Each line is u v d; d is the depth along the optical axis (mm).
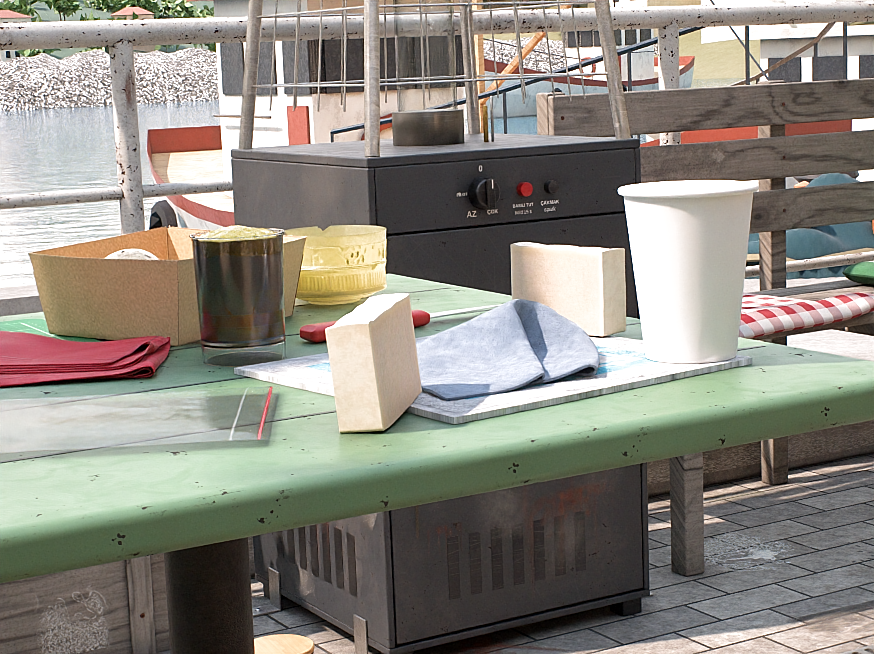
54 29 2966
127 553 816
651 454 967
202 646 1201
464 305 1431
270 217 2860
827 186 3675
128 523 814
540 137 2949
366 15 2558
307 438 951
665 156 3449
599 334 1216
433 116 2817
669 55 3636
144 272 1273
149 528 819
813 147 3642
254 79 2935
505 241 2684
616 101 2781
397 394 985
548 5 2899
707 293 1092
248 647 1220
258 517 848
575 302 1228
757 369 1100
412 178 2588
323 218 2691
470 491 910
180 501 830
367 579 2700
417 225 2601
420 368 1081
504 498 2738
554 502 2789
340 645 2816
